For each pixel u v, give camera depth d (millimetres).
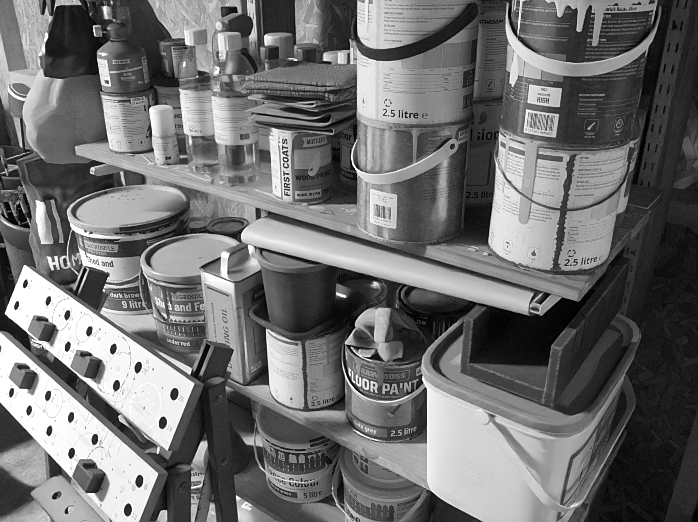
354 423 1174
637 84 744
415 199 876
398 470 1106
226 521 1216
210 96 1126
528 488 911
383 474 1365
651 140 1090
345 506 1478
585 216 789
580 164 760
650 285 1305
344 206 1039
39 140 1368
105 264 1494
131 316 1552
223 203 2138
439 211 891
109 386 1113
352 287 1413
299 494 1556
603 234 815
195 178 1168
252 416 1811
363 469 1387
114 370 1115
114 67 1233
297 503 1573
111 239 1459
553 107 740
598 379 935
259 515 1767
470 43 820
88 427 1121
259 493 1602
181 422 1001
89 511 1405
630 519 1623
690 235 1302
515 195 810
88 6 1318
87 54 1280
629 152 810
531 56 730
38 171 1581
